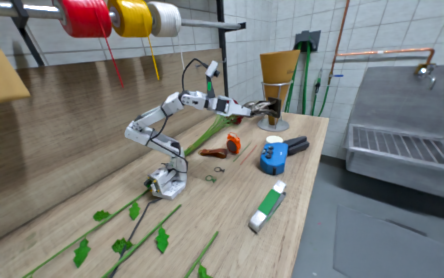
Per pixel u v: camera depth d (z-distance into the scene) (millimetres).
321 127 704
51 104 408
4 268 326
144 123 366
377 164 1109
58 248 351
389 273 902
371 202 1296
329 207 1296
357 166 1193
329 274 930
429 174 968
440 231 1064
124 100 549
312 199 1377
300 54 1486
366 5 1125
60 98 419
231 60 1111
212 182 478
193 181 490
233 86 1206
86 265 315
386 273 904
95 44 492
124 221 393
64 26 339
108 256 325
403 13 1045
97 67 469
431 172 959
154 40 639
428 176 975
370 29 1160
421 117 1176
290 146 557
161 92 660
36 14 289
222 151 567
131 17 383
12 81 252
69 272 307
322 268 957
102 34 364
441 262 917
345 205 1297
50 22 409
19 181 391
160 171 436
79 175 489
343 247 1036
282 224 346
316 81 1497
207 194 440
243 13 1109
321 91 1506
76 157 474
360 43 1220
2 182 370
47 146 418
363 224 1148
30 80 372
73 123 451
